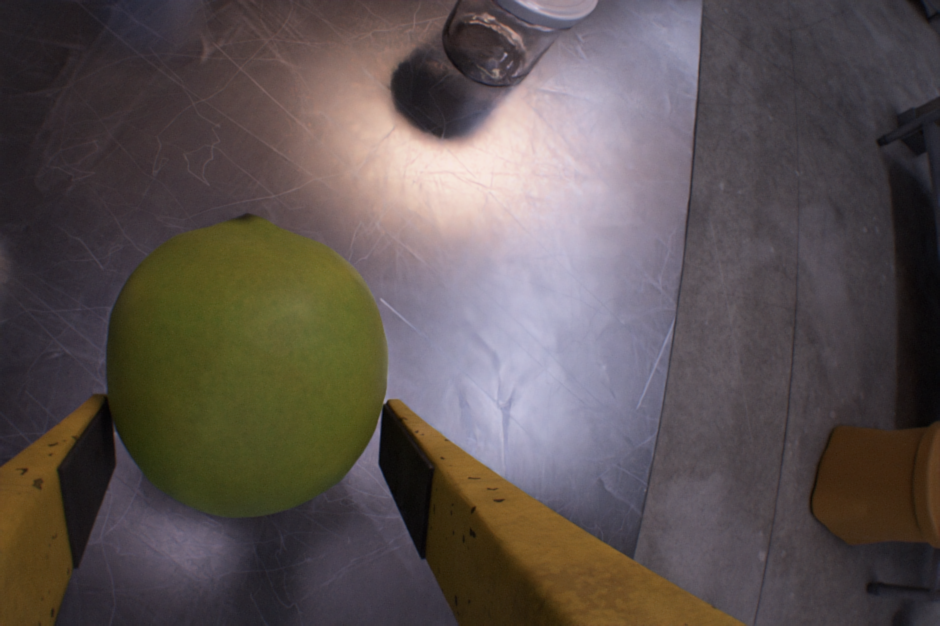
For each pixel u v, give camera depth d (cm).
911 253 206.6
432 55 33.7
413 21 33.8
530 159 34.5
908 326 194.2
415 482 11.9
